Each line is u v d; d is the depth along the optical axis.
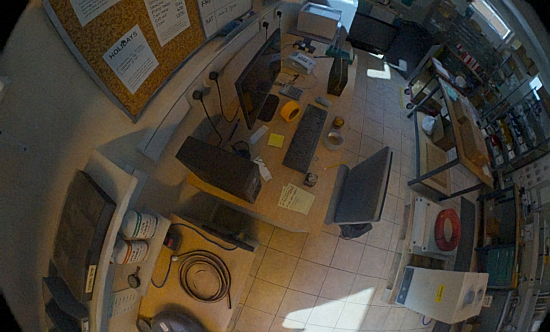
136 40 0.276
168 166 0.676
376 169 0.828
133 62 0.307
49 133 0.147
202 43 0.528
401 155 1.844
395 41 2.064
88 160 0.280
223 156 0.572
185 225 0.756
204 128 0.865
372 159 0.915
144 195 0.566
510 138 1.200
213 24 0.521
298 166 0.876
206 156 0.569
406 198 1.621
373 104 2.084
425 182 1.526
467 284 0.564
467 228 1.549
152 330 0.502
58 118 0.162
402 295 1.074
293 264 1.403
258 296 1.287
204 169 0.553
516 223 0.774
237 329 1.153
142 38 0.289
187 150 0.572
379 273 1.385
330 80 1.036
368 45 2.530
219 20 0.537
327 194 0.859
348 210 0.941
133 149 0.450
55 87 0.126
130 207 0.458
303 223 0.805
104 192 0.254
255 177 0.598
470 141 0.896
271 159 0.904
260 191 0.845
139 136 0.459
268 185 0.857
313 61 1.169
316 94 1.078
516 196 0.864
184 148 0.574
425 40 1.594
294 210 0.822
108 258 0.226
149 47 0.330
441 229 1.142
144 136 0.473
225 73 0.824
